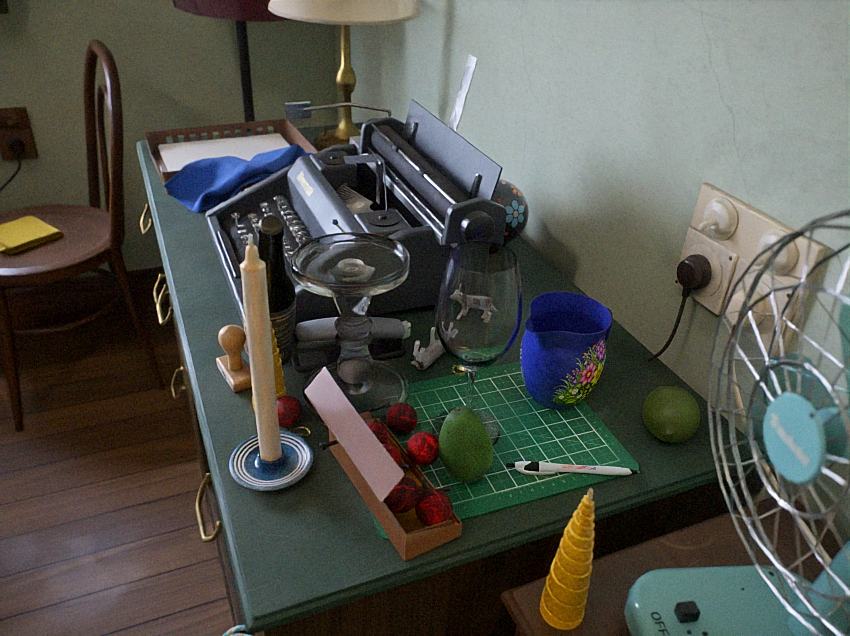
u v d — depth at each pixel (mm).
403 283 982
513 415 847
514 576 758
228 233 1153
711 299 875
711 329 908
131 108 2037
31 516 1631
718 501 852
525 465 765
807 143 733
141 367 2109
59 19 1857
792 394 464
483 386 891
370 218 980
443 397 869
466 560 682
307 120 2259
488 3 1282
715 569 656
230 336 837
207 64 2056
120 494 1699
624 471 768
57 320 2256
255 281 624
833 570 567
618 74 987
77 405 1955
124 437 1860
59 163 2038
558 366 801
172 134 1490
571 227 1162
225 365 878
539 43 1153
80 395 1991
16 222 1824
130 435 1868
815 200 736
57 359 2121
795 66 730
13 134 1936
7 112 1903
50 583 1488
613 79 999
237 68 2094
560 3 1082
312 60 2168
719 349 901
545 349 801
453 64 1455
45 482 1718
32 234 1772
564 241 1188
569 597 617
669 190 934
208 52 2040
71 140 2019
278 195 1127
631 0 937
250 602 624
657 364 954
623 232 1039
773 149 773
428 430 818
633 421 853
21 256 1715
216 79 2087
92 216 1912
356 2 1306
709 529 745
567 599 619
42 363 2102
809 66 716
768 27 752
